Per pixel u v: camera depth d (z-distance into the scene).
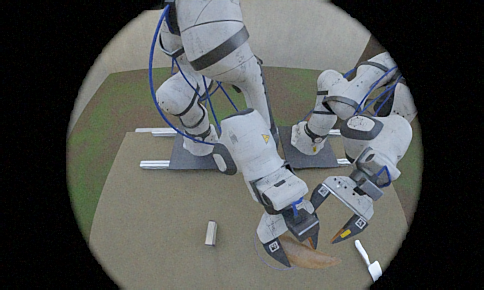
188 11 0.195
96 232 0.560
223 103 2.199
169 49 0.383
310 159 0.811
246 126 0.267
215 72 0.256
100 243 0.539
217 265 0.552
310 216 0.252
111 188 0.678
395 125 0.327
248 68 0.274
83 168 1.470
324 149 0.857
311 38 2.554
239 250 0.587
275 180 0.278
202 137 0.688
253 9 2.128
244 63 0.262
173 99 0.452
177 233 0.603
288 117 2.129
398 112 0.403
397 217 0.689
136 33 2.136
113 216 0.609
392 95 1.616
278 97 2.377
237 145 0.277
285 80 2.692
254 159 0.275
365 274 0.544
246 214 0.667
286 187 0.251
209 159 0.767
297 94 2.469
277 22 2.314
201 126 0.643
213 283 0.517
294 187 0.245
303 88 2.592
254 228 0.637
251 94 0.340
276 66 2.976
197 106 0.560
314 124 0.698
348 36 2.500
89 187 1.363
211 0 0.186
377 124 0.350
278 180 0.275
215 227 0.581
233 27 0.218
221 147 0.324
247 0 2.008
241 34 0.230
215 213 0.660
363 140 0.369
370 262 0.571
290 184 0.254
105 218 0.600
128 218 0.613
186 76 0.482
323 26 2.371
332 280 0.537
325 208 0.704
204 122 0.641
